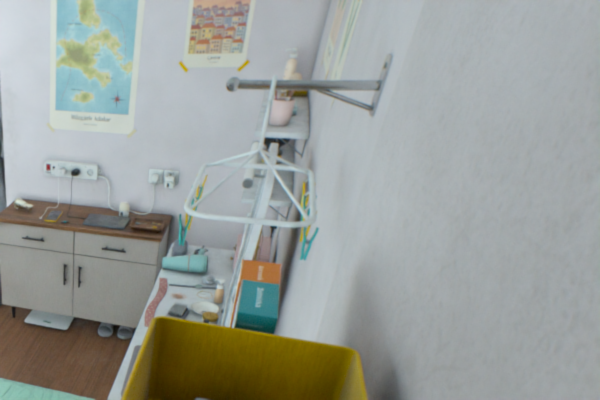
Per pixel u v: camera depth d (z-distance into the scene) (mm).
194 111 3092
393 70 909
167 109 3135
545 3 440
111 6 2990
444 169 566
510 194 418
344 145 1242
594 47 361
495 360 389
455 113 572
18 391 1858
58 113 3364
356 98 1220
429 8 776
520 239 390
